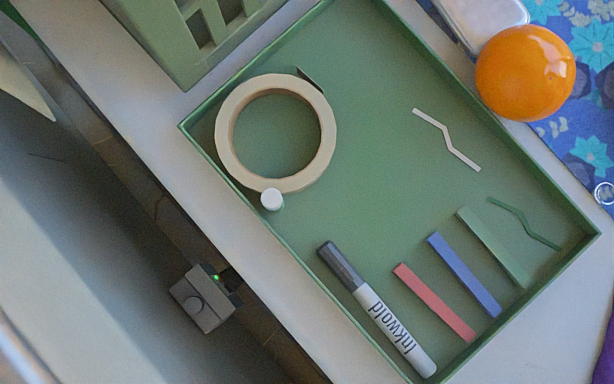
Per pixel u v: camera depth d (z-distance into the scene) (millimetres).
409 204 641
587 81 653
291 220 640
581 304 636
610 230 642
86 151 1243
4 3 1145
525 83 575
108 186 1136
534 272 635
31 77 1297
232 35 617
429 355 628
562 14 659
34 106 479
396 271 621
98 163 1253
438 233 638
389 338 621
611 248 641
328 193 642
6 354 226
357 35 657
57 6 664
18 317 451
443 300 633
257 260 640
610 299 636
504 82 582
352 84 652
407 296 633
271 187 619
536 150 650
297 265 640
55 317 529
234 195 646
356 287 619
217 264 1491
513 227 639
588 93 651
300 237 638
